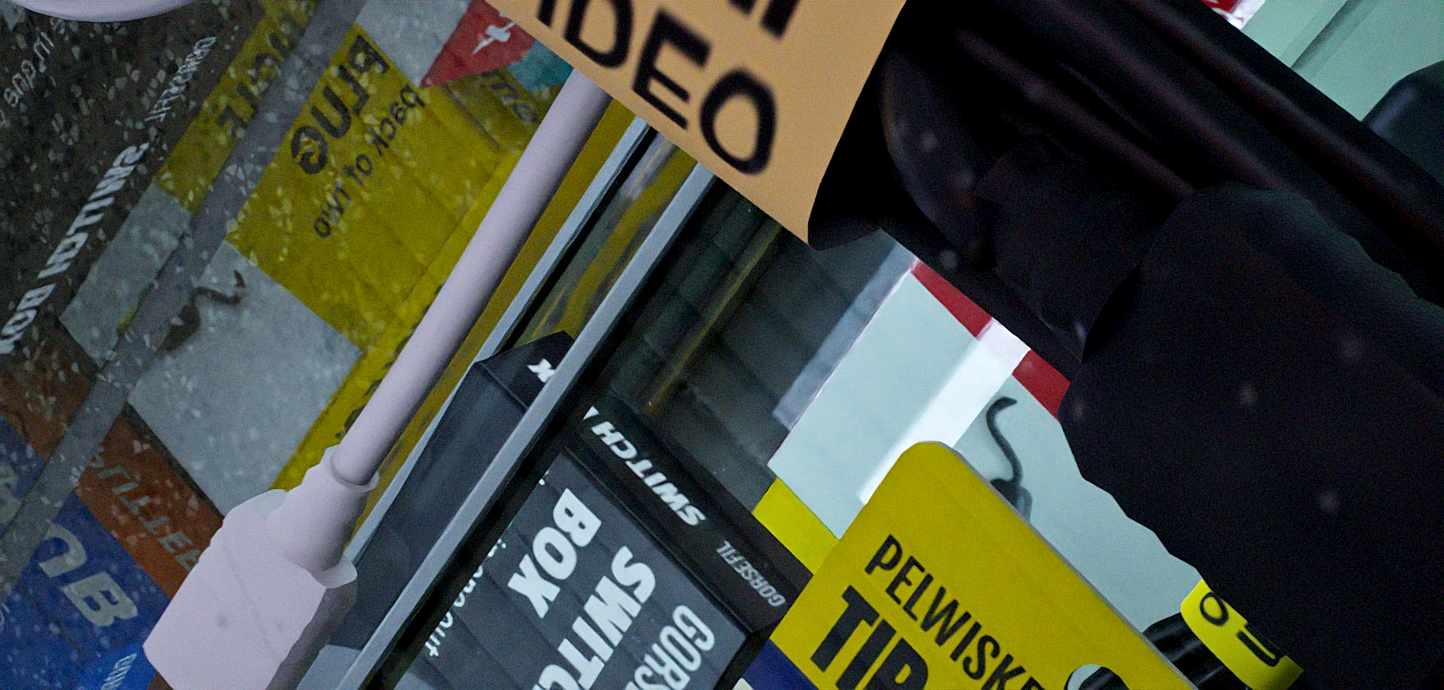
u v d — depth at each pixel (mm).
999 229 216
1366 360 202
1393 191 221
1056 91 224
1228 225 206
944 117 221
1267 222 207
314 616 283
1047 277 214
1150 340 210
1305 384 204
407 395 274
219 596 288
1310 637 207
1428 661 203
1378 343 202
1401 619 203
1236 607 210
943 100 222
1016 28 224
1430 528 201
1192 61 226
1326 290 204
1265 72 225
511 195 264
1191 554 211
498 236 266
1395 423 201
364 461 278
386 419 276
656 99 237
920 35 226
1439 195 221
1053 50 223
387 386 275
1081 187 215
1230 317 206
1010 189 216
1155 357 209
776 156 232
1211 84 219
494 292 270
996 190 216
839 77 227
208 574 288
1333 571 205
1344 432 203
